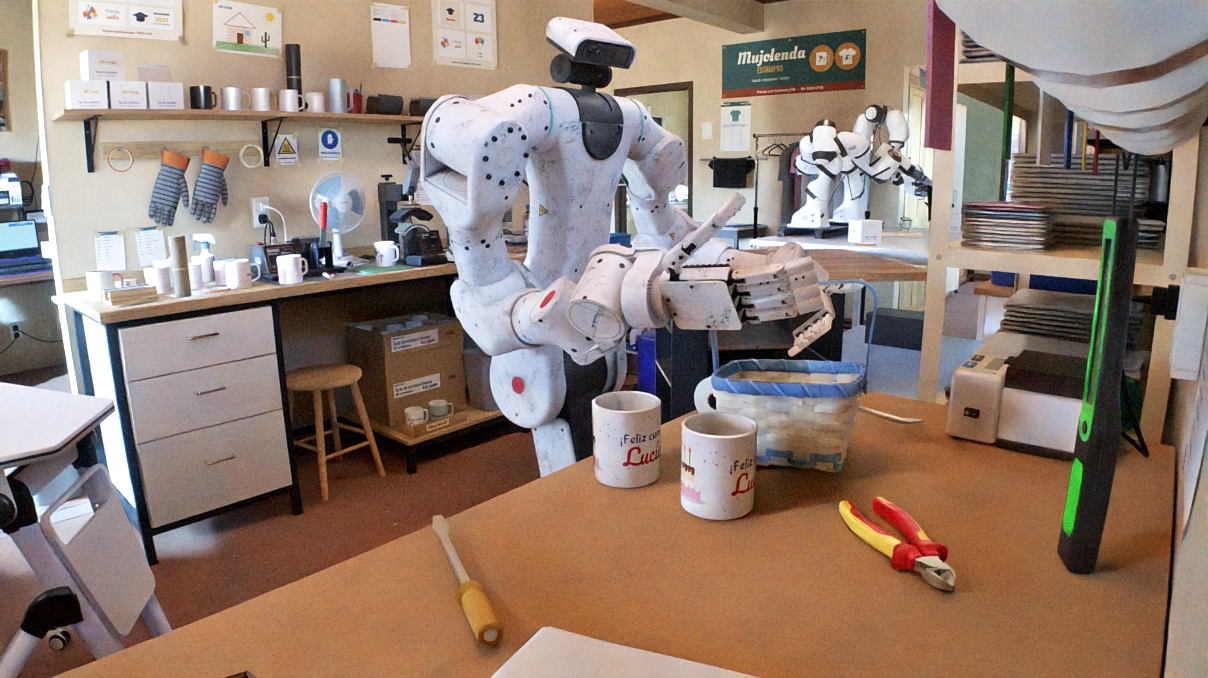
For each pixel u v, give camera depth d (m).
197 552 2.262
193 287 2.381
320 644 0.538
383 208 3.125
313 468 2.996
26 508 1.195
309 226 3.088
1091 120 0.264
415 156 3.459
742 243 6.247
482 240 1.101
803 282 0.752
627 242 4.187
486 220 1.056
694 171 6.449
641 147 1.295
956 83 1.129
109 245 2.464
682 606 0.596
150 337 2.082
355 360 3.199
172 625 1.854
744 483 0.746
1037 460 0.878
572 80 1.166
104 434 2.434
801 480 0.846
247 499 2.405
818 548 0.686
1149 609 0.546
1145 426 1.019
